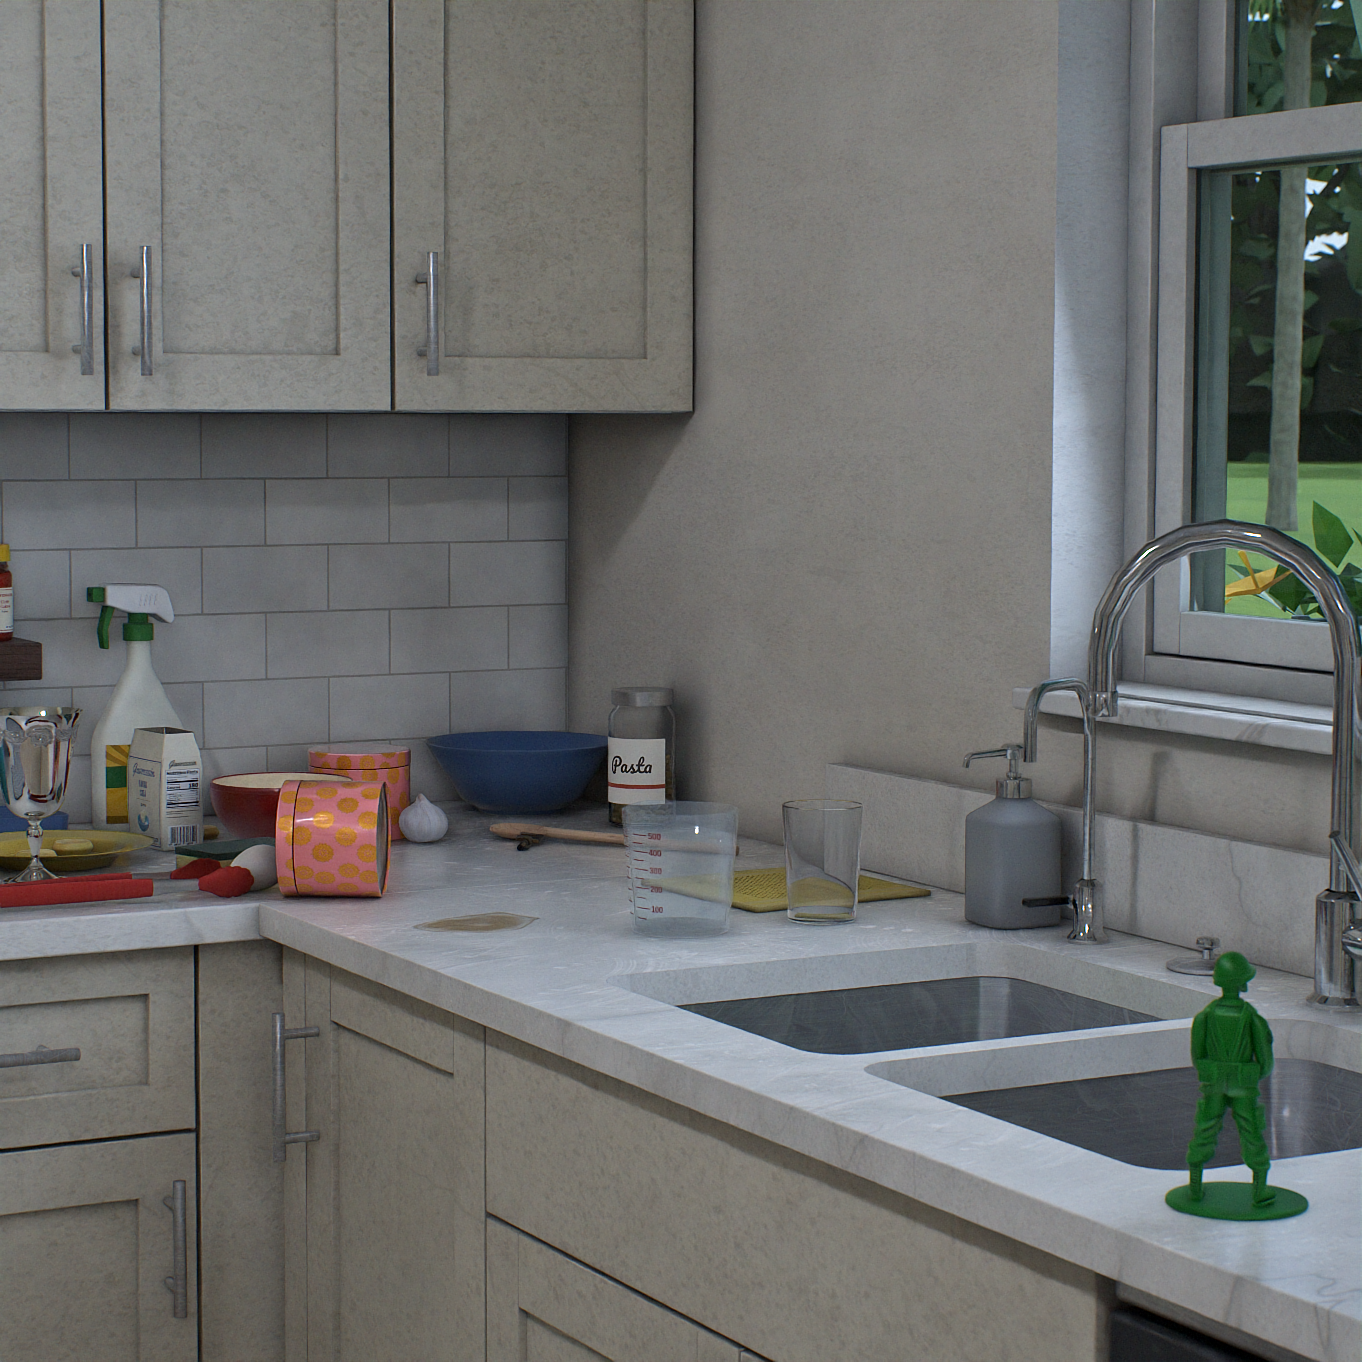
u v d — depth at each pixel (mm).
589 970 2613
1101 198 2918
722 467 3456
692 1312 2287
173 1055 2966
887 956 2717
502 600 3754
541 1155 2498
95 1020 2935
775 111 3329
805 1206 2140
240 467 3587
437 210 3338
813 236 3271
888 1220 2048
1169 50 2900
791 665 3342
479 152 3365
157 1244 2972
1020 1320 1919
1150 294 2909
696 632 3521
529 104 3388
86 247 3122
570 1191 2455
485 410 3382
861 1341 2083
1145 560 2473
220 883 2988
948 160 3047
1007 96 2956
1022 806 2835
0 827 3334
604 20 3423
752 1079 2189
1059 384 2911
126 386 3191
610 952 2700
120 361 3186
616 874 3154
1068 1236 1834
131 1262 2969
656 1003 2469
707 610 3498
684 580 3541
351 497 3653
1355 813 2446
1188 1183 1898
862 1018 2712
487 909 2930
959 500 3051
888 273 3148
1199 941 2623
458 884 3084
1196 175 2872
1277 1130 2419
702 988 2632
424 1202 2724
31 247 3142
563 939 2766
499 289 3387
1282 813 2643
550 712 3795
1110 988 2633
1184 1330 1799
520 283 3398
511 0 3370
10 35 3117
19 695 3484
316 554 3638
